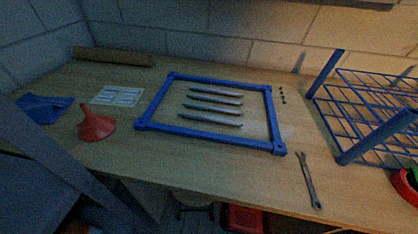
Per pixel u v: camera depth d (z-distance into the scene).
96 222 0.584
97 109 0.478
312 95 0.564
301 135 0.447
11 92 0.516
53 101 0.484
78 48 0.661
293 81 0.663
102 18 0.710
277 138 0.411
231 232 0.975
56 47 0.628
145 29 0.709
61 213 0.278
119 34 0.748
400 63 0.620
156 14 0.657
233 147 0.405
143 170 0.348
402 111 0.268
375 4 0.515
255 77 0.670
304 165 0.373
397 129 0.279
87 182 0.321
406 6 0.505
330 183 0.349
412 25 0.534
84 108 0.365
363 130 0.475
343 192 0.336
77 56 0.672
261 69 0.726
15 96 0.501
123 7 0.661
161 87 0.549
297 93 0.600
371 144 0.317
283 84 0.641
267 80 0.658
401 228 0.294
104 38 0.777
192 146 0.400
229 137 0.405
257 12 0.588
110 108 0.485
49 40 0.599
